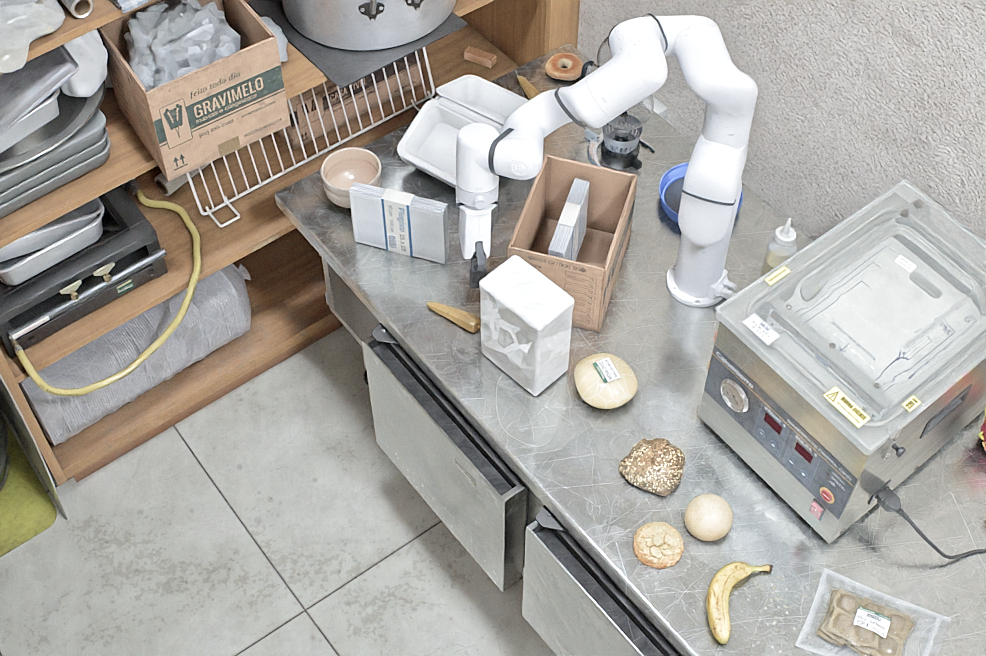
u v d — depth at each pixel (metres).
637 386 2.279
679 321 2.411
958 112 2.165
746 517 2.137
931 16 2.105
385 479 2.999
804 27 2.397
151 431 3.051
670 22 2.045
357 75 2.604
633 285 2.468
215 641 2.726
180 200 2.910
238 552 2.870
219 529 2.908
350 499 2.964
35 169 2.328
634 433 2.248
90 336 2.656
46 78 2.186
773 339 1.957
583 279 2.287
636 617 2.082
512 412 2.278
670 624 2.011
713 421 2.211
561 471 2.198
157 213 2.884
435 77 3.183
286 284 3.242
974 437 2.236
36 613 2.758
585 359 2.298
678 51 2.050
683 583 2.058
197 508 2.944
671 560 2.075
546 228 2.556
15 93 2.190
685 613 2.023
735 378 2.075
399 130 2.751
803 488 2.064
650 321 2.411
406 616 2.771
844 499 1.971
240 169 2.974
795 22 2.411
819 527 2.080
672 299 2.445
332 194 2.540
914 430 1.957
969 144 2.180
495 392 2.306
